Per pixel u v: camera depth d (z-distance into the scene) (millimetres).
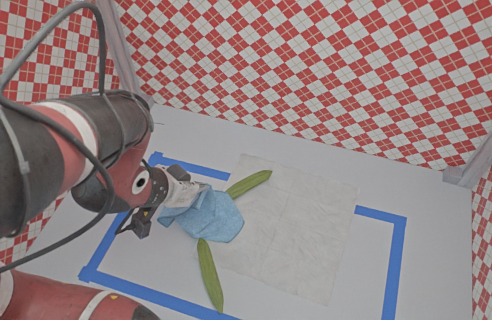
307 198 1112
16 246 988
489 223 958
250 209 1093
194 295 957
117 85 1243
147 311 583
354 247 1026
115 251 1026
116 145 453
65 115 366
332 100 1086
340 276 981
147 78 1258
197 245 1005
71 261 1011
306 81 1063
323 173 1164
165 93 1287
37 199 292
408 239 1037
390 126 1092
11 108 291
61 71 987
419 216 1077
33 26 868
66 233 1058
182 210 1048
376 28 883
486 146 992
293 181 1147
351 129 1148
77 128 369
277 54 1024
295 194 1120
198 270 994
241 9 954
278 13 931
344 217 1077
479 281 932
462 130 1025
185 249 1028
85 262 1010
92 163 368
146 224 826
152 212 831
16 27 826
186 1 986
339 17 890
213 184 1146
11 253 977
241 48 1046
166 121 1293
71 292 580
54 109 363
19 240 993
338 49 955
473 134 1024
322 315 926
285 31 963
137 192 700
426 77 938
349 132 1160
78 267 1002
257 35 998
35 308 549
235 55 1071
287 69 1052
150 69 1221
